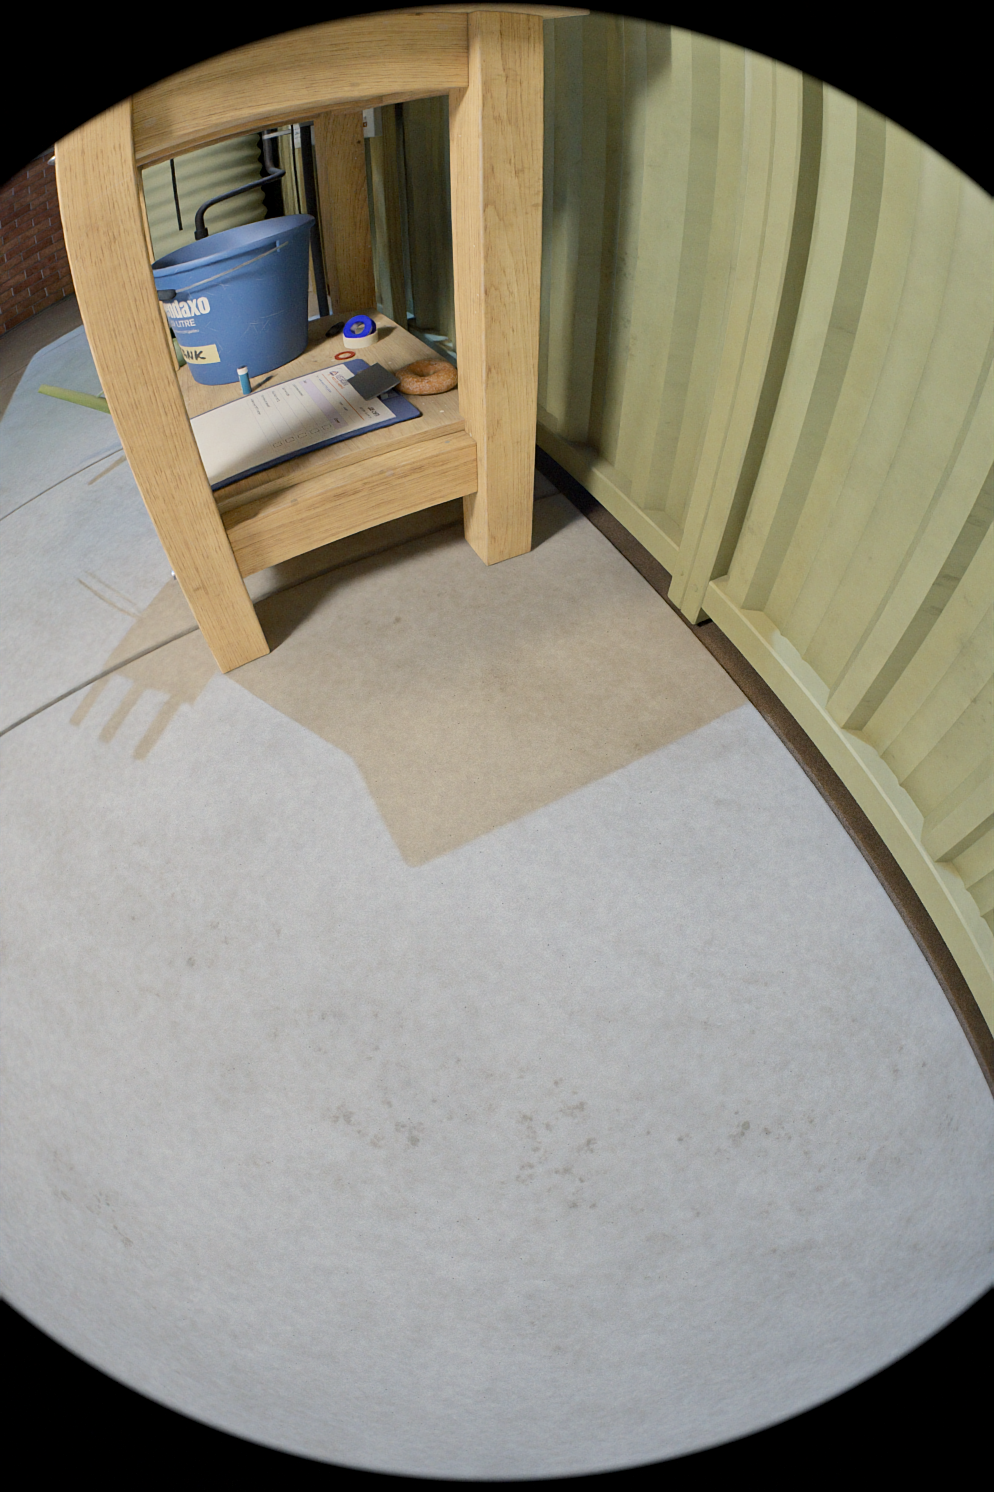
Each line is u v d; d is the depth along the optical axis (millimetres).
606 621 841
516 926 639
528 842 686
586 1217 477
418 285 1088
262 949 623
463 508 874
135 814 700
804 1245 426
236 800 711
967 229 205
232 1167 494
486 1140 525
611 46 302
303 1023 584
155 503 561
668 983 604
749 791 712
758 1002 587
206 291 656
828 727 665
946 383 345
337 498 705
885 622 530
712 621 859
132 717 772
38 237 1913
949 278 264
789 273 402
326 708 774
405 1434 293
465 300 575
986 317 259
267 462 685
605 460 897
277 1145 513
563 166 563
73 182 218
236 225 1397
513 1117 537
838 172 260
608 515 972
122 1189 458
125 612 874
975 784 485
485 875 667
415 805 708
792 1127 510
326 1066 561
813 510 584
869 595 563
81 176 217
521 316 582
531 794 714
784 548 650
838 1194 456
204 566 659
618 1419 305
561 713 768
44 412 1376
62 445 1215
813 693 678
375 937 633
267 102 255
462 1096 549
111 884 652
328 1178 497
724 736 750
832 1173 472
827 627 644
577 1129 529
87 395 984
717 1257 436
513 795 714
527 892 657
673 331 595
